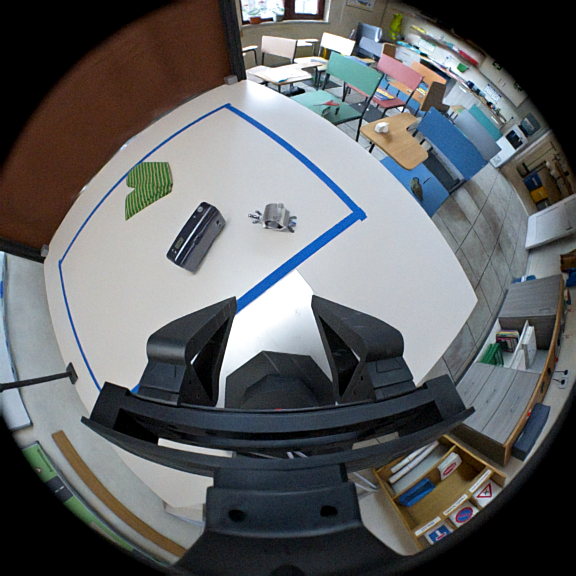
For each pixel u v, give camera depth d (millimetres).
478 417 646
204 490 313
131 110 326
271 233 386
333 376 107
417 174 848
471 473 455
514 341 840
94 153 343
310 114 431
